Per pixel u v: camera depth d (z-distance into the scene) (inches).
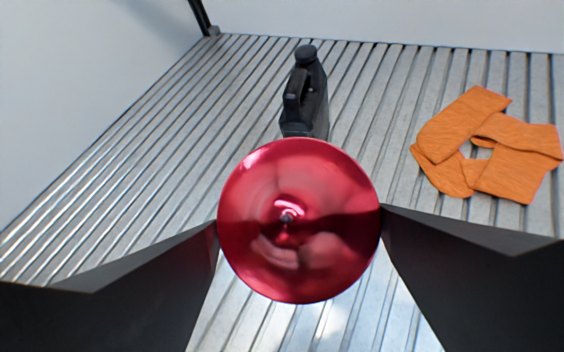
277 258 3.17
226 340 14.86
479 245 2.01
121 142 26.77
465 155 18.46
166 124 27.03
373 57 26.72
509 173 16.68
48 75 23.02
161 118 27.77
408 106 22.07
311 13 28.66
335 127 22.95
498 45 23.54
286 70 28.34
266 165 3.76
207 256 3.51
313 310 14.80
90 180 24.44
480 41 23.89
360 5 25.90
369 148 20.39
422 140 19.19
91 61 25.61
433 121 20.49
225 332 15.03
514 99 20.38
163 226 20.10
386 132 20.98
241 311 15.65
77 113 25.67
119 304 2.11
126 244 19.69
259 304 15.53
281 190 2.95
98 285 2.02
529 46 22.62
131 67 29.10
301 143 3.90
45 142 24.03
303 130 15.57
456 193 16.89
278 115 24.53
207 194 21.49
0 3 19.55
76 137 26.12
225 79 29.61
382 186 18.34
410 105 22.09
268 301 15.53
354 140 21.12
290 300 3.60
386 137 21.27
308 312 14.80
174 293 2.79
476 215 16.02
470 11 22.50
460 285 2.28
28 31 21.23
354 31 28.16
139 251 2.78
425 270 2.77
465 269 2.20
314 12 28.43
